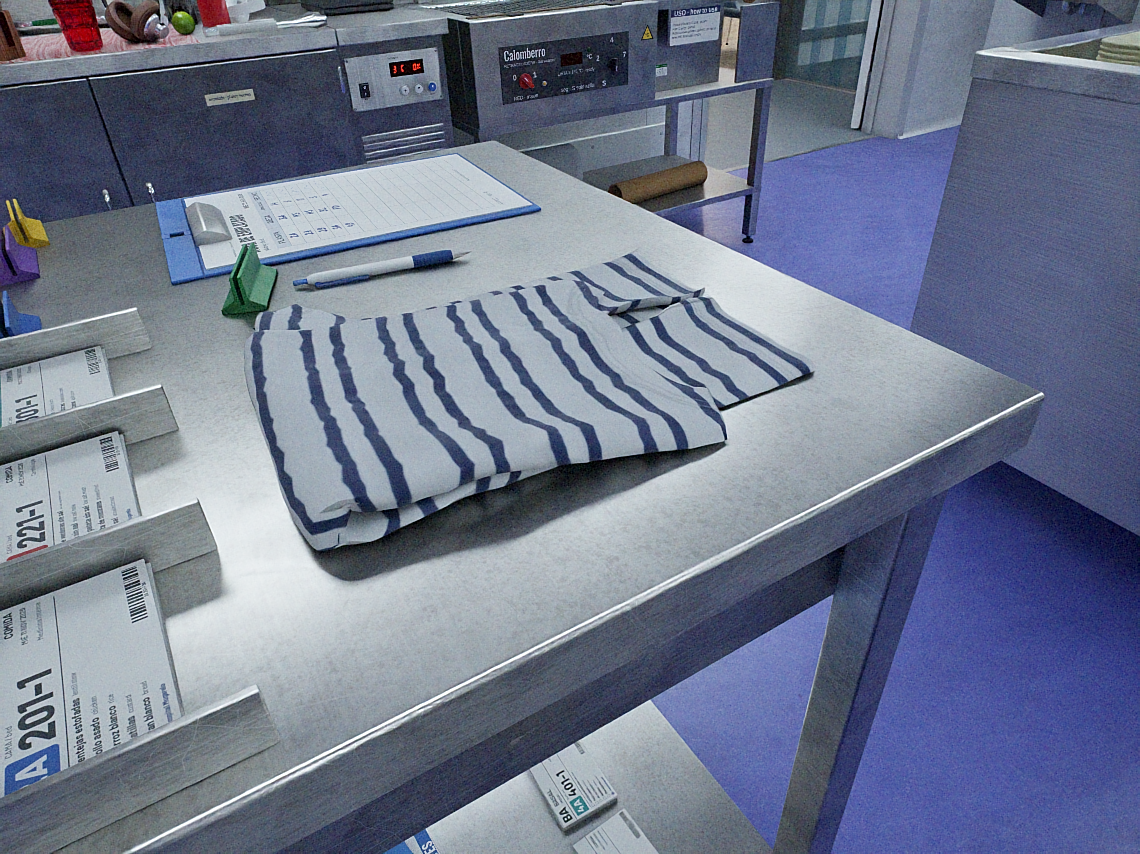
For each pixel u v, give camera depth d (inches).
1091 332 52.68
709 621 19.90
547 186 31.24
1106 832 43.87
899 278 106.45
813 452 15.95
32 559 12.39
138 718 10.65
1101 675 52.50
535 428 15.32
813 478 15.25
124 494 14.81
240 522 14.71
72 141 67.03
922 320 64.09
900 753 48.26
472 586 13.14
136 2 85.92
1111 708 50.40
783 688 52.46
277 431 15.87
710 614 14.23
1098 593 58.52
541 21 84.57
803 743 26.47
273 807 10.49
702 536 13.98
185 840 9.91
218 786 10.29
